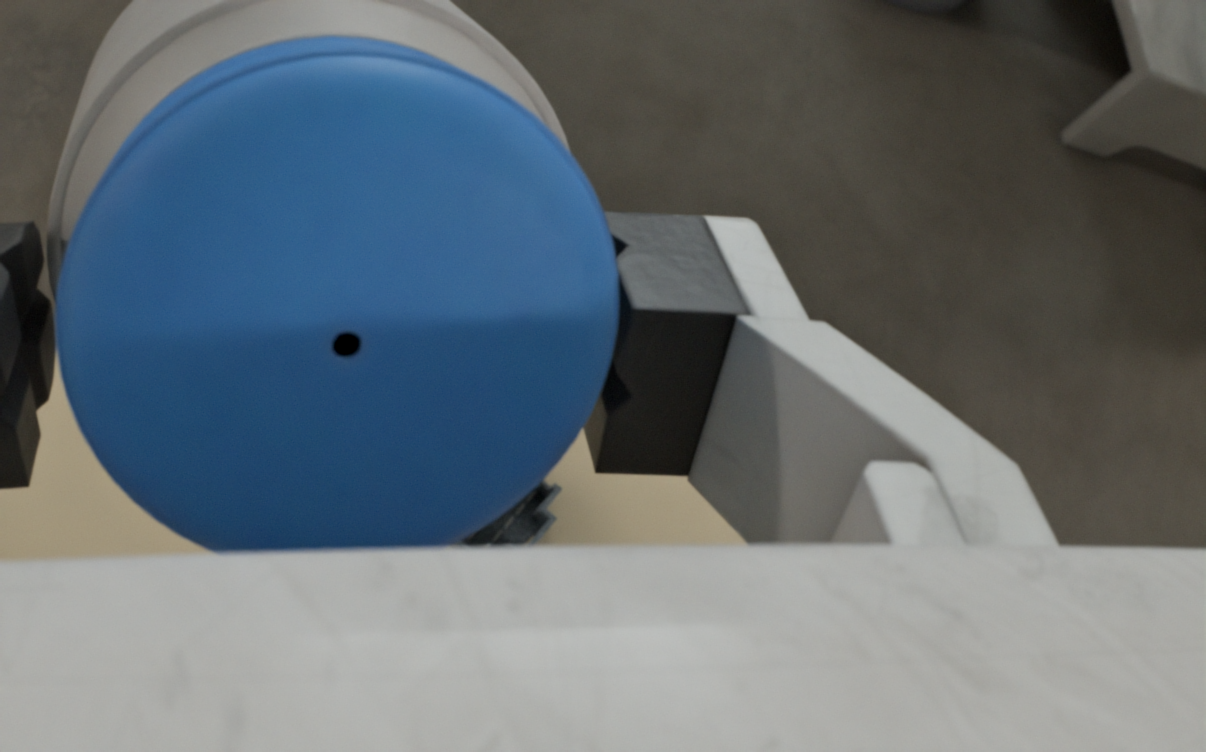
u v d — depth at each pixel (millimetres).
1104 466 1137
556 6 1133
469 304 72
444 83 66
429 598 53
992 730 51
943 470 73
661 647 52
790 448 85
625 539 339
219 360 71
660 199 1122
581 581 54
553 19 1131
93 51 1096
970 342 1135
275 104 63
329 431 75
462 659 50
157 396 71
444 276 70
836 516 84
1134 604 57
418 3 85
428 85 65
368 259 69
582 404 79
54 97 1088
